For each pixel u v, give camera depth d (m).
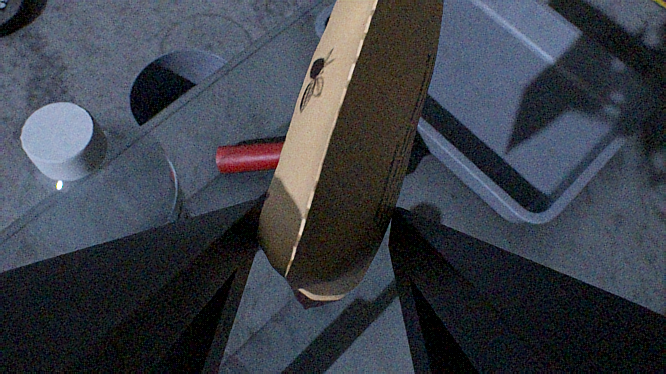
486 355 0.064
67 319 0.052
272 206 0.094
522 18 0.586
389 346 0.454
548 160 0.539
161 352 0.065
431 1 0.106
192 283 0.074
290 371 0.439
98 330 0.051
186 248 0.077
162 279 0.065
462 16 0.604
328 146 0.070
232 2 1.530
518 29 0.597
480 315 0.066
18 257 0.455
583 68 0.569
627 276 0.500
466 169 0.479
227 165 0.483
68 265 0.066
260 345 0.444
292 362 0.441
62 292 0.058
